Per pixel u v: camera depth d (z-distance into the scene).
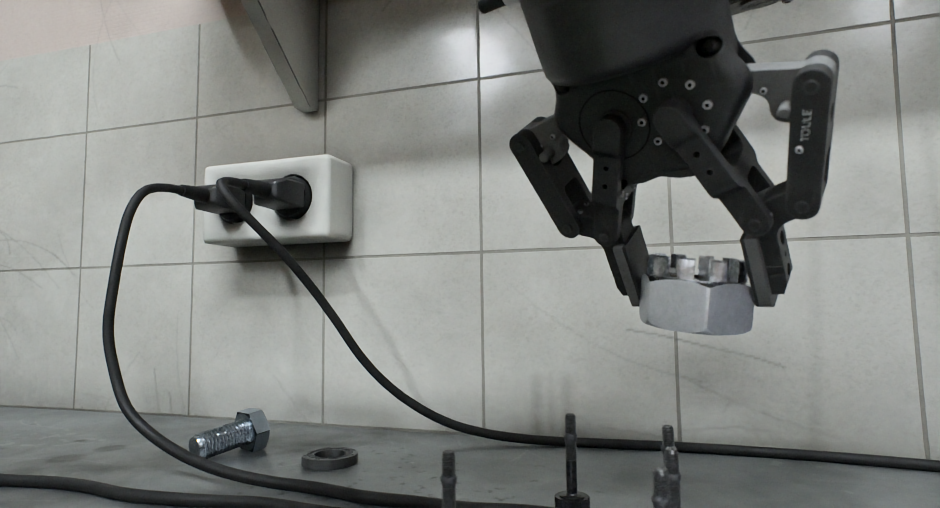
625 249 0.288
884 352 0.402
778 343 0.423
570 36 0.219
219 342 0.577
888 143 0.411
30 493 0.349
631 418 0.450
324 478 0.369
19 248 0.674
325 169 0.503
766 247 0.253
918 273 0.400
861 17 0.423
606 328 0.462
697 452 0.417
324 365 0.538
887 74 0.415
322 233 0.499
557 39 0.224
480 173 0.505
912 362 0.397
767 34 0.442
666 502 0.213
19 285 0.669
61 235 0.655
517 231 0.491
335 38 0.562
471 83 0.514
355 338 0.530
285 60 0.517
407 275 0.519
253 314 0.567
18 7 0.706
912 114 0.408
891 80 0.414
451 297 0.504
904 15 0.415
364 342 0.527
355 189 0.542
